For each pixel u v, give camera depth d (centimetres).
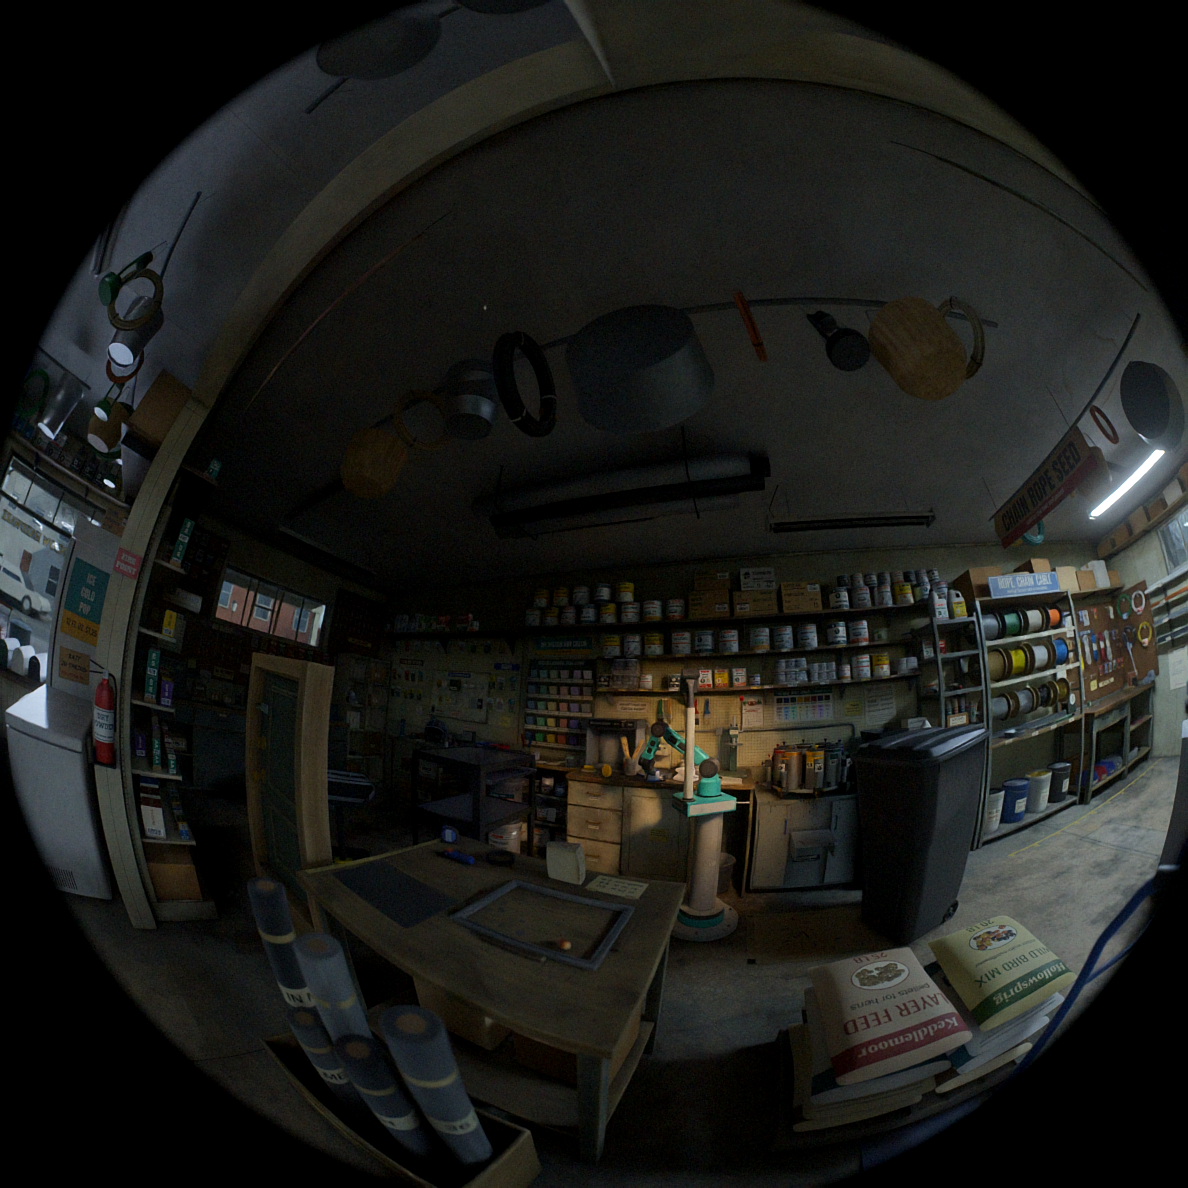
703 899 160.6
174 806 66.5
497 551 332.2
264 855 80.7
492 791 261.3
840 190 44.9
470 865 91.9
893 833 119.1
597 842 229.5
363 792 171.3
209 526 215.8
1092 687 133.8
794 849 172.6
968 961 28.1
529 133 39.5
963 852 94.4
